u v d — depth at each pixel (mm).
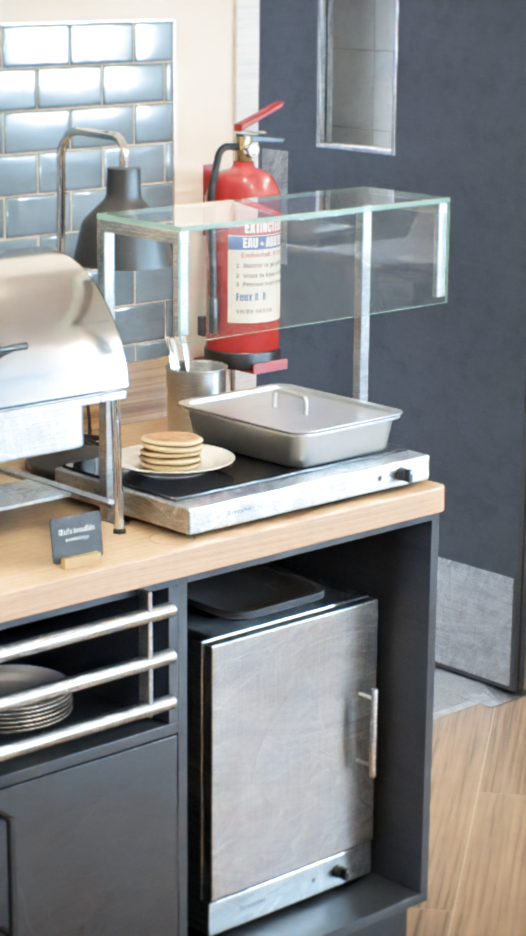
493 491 5186
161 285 4120
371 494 3608
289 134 5522
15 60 3789
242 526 3406
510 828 4455
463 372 5197
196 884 3664
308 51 5421
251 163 4070
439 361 5252
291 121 5509
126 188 3499
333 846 3830
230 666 3567
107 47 3923
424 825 3833
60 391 3190
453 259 5162
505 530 5177
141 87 3996
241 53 4139
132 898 3369
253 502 3392
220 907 3667
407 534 3741
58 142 3888
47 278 3252
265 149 5598
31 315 3183
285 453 3532
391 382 5388
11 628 3643
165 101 4044
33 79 3824
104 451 3400
